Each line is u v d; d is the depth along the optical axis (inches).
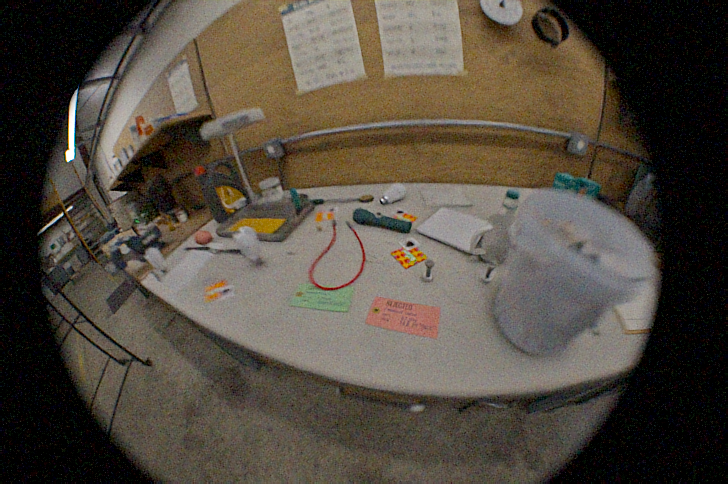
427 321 11.38
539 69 13.26
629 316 5.30
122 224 50.18
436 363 9.11
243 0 14.97
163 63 23.23
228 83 25.65
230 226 28.59
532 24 9.31
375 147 28.46
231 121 14.63
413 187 28.94
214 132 15.66
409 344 10.43
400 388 8.46
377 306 13.07
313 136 28.63
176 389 34.68
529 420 20.28
